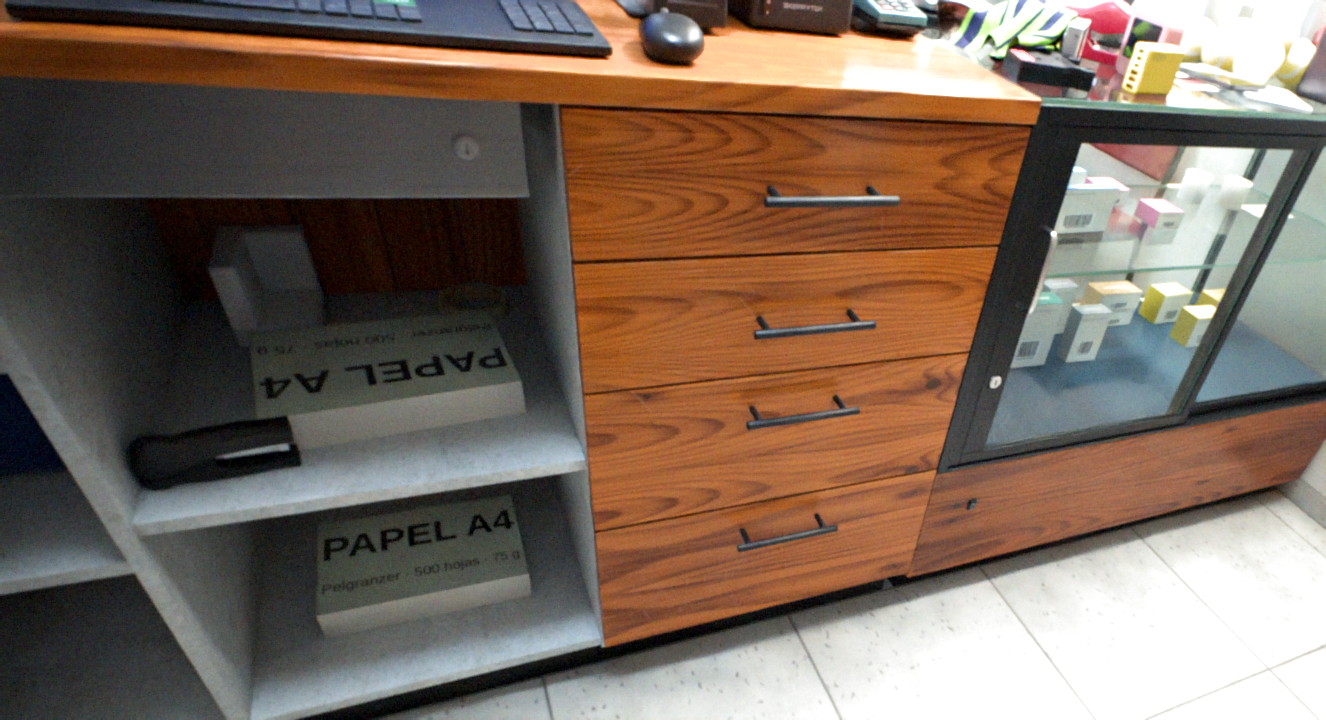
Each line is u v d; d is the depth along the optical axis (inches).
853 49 39.85
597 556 44.69
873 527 54.13
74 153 25.06
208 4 25.30
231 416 39.30
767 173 34.67
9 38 22.23
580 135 30.38
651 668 54.05
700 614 51.91
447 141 29.21
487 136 29.67
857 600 62.04
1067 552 70.66
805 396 43.90
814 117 34.19
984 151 38.86
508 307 50.67
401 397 39.39
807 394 43.88
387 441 39.79
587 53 30.17
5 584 32.61
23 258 29.03
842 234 38.33
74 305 32.21
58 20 23.63
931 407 49.01
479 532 52.88
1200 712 59.08
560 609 51.68
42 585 33.28
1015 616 63.55
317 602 46.58
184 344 43.01
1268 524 79.13
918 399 48.05
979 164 39.22
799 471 47.47
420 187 29.77
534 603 51.70
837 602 61.64
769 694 54.04
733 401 41.91
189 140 26.05
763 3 38.46
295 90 25.69
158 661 44.35
